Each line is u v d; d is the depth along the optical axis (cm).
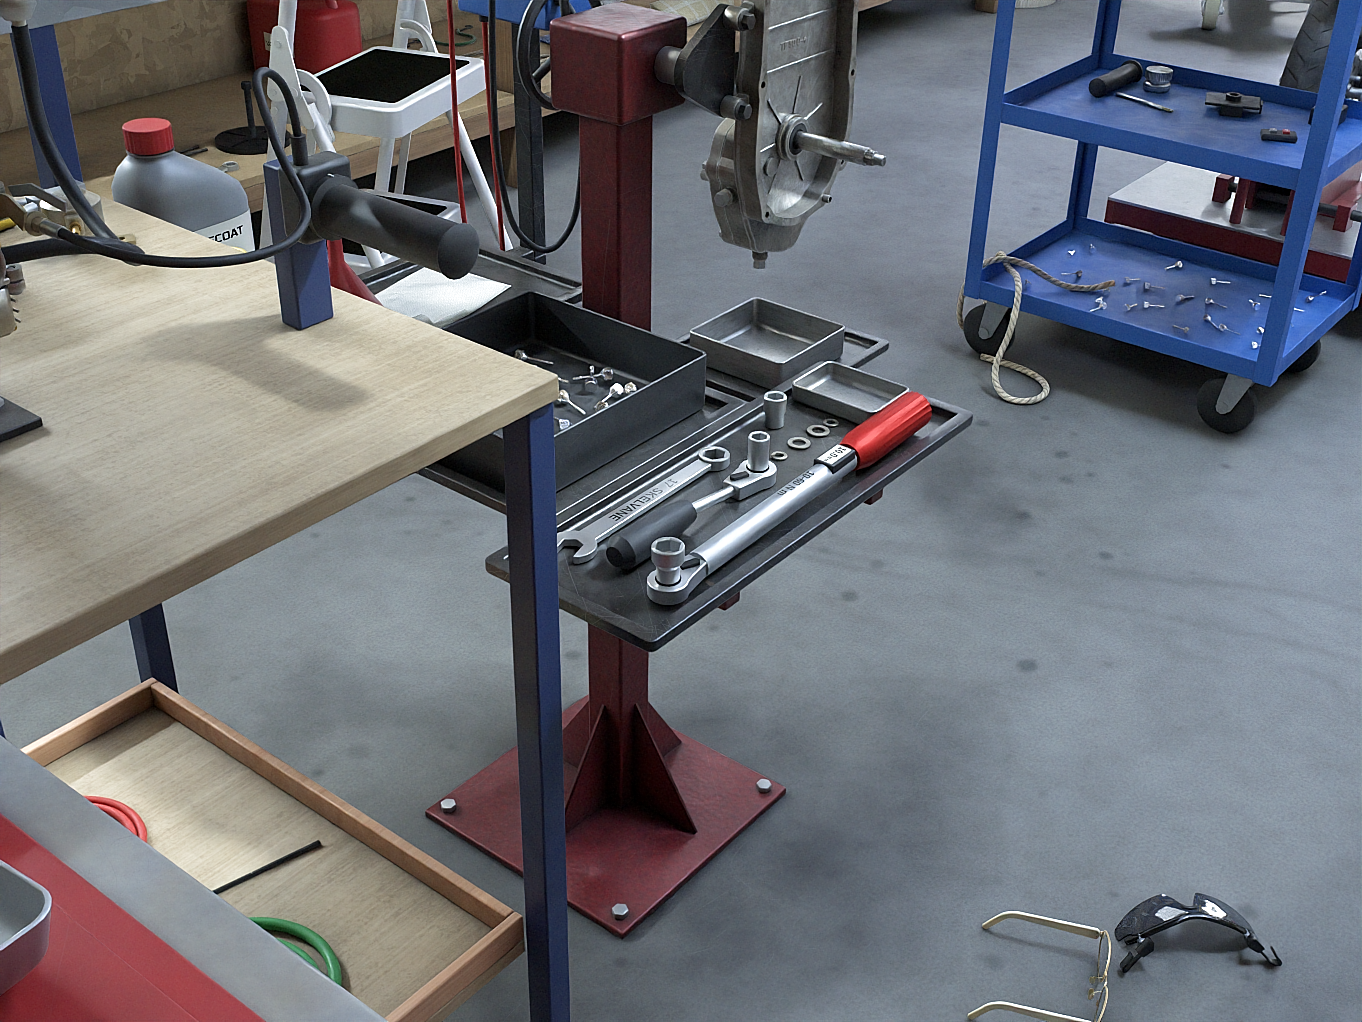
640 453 136.5
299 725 195.3
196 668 204.8
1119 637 214.5
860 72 449.2
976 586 224.5
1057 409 272.1
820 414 143.3
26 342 103.3
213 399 96.9
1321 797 187.3
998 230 344.7
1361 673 208.5
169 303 109.0
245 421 94.5
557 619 110.7
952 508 242.9
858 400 145.1
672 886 171.4
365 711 197.9
